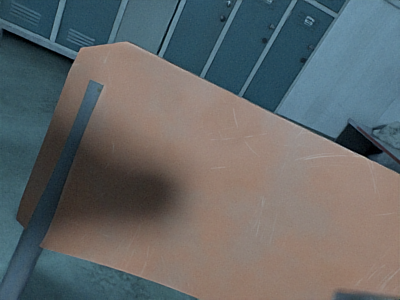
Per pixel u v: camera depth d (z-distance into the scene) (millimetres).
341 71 2888
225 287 356
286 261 344
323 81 2914
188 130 297
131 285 1129
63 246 329
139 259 342
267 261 344
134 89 282
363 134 2884
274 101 2462
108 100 282
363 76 2931
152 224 327
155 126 294
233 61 2291
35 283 995
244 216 328
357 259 340
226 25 2178
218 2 2110
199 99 289
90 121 287
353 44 2790
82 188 308
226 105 292
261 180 316
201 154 305
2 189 1223
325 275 347
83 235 328
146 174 308
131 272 347
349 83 2948
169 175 310
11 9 2029
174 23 2141
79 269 1092
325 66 2853
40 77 2057
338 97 3000
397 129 2826
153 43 2096
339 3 2190
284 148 307
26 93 1833
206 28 2174
